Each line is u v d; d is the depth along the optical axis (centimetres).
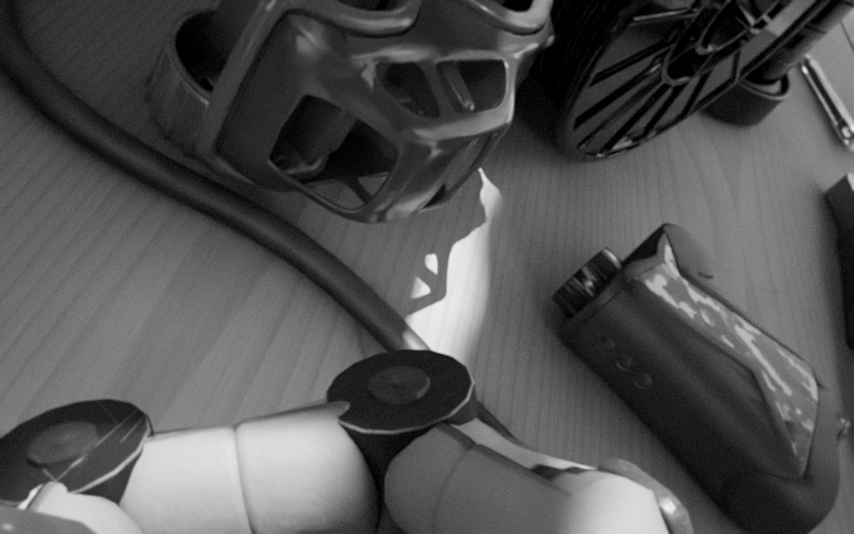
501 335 30.1
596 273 29.8
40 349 21.1
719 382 28.3
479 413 25.7
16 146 24.6
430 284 29.9
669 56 34.7
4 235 22.6
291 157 27.4
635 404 29.8
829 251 48.8
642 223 40.0
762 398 28.6
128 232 24.7
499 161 37.1
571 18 32.3
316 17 22.4
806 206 51.2
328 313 26.6
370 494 7.5
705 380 28.2
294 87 22.8
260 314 25.3
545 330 31.4
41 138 25.3
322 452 7.4
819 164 56.9
